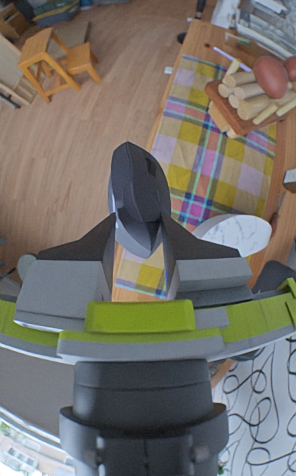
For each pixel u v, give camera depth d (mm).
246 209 366
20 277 1351
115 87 1171
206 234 296
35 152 1270
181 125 343
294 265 378
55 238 1376
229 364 435
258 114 218
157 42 1057
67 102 1195
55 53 1010
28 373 657
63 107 1203
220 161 353
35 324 56
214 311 64
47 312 59
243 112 207
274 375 282
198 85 323
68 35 934
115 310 51
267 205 363
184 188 364
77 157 1275
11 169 1294
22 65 593
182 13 913
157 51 1084
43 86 1157
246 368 401
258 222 290
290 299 74
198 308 77
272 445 113
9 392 466
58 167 1289
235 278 76
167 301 55
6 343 54
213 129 342
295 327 61
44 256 82
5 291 1259
